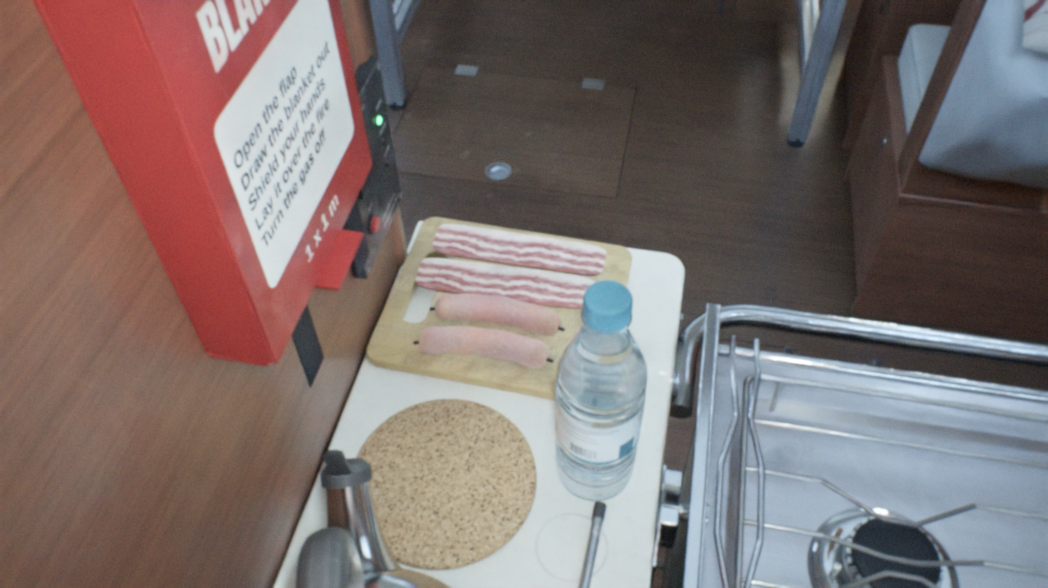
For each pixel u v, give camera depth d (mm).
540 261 839
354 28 656
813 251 2027
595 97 2424
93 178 384
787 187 2171
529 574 651
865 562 664
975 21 1354
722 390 804
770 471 699
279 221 473
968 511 729
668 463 1670
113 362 418
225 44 392
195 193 399
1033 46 1234
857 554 668
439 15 2710
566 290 815
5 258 339
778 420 791
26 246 349
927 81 1704
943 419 779
